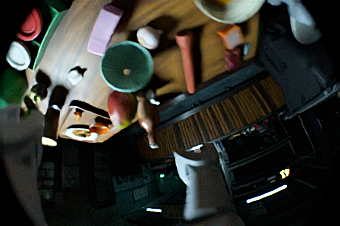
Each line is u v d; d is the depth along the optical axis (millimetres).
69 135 444
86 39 148
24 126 51
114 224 1969
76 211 1380
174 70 315
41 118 85
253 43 245
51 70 157
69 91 244
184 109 2215
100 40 135
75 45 146
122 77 237
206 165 170
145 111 381
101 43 140
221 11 132
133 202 2974
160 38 208
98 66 221
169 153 1950
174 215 1760
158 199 4062
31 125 62
